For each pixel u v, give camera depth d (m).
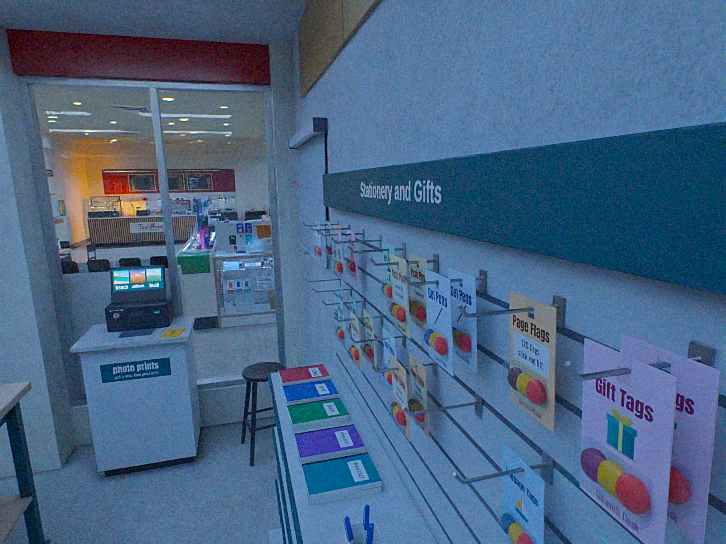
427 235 1.036
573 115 0.607
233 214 17.229
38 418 2.962
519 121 0.721
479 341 0.840
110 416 2.871
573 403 0.607
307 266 3.120
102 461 2.910
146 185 16.718
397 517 1.200
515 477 0.675
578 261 0.531
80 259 12.101
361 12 1.436
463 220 0.793
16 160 2.746
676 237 0.410
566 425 0.624
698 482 0.400
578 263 0.579
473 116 0.855
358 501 1.263
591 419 0.456
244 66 3.131
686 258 0.402
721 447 0.419
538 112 0.675
